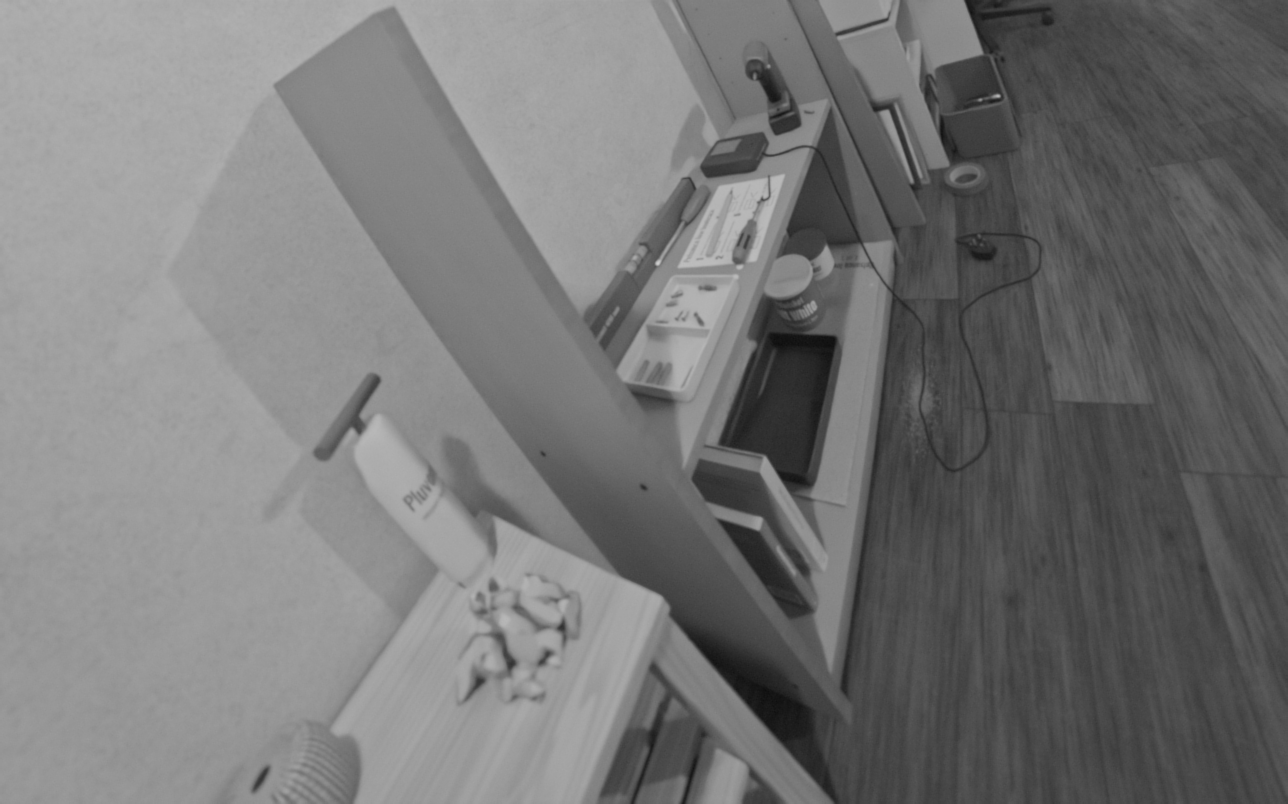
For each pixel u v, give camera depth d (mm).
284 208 493
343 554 428
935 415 822
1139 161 1117
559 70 868
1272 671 407
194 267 420
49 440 313
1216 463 582
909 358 944
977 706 482
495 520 501
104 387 347
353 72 408
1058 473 662
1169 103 1236
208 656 332
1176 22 1538
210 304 420
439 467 524
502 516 556
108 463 333
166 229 412
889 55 1390
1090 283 909
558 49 881
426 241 466
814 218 1243
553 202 772
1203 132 1098
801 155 928
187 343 398
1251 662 419
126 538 325
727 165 969
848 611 612
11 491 290
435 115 376
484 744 315
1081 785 399
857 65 1442
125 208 394
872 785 456
